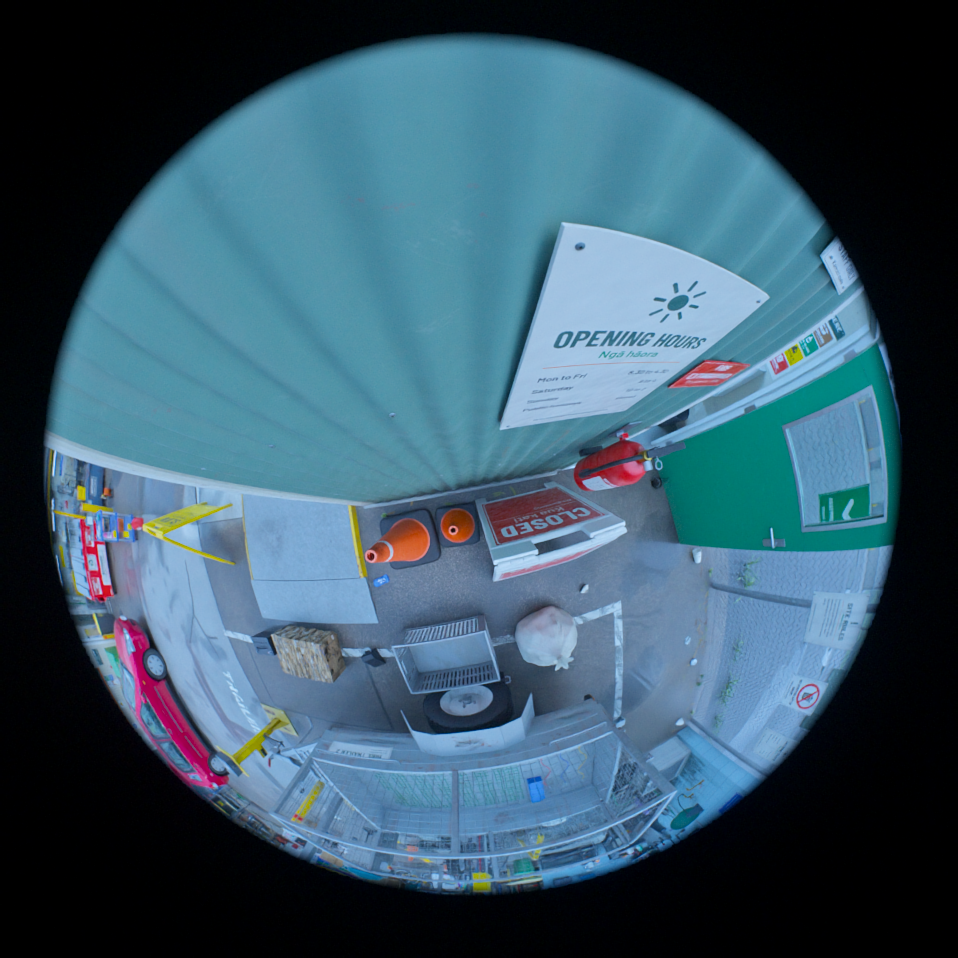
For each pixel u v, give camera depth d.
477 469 1.066
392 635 1.601
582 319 0.208
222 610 1.551
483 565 1.702
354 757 0.755
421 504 1.773
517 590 1.670
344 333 0.188
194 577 1.589
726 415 1.044
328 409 0.308
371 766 0.707
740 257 0.097
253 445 0.366
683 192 0.069
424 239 0.122
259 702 1.355
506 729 0.914
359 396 0.323
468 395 0.397
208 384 0.167
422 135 0.053
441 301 0.186
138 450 0.181
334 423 0.377
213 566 1.632
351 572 1.644
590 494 1.787
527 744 0.876
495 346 0.257
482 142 0.063
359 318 0.186
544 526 1.111
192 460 0.316
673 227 0.104
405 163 0.066
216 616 1.530
